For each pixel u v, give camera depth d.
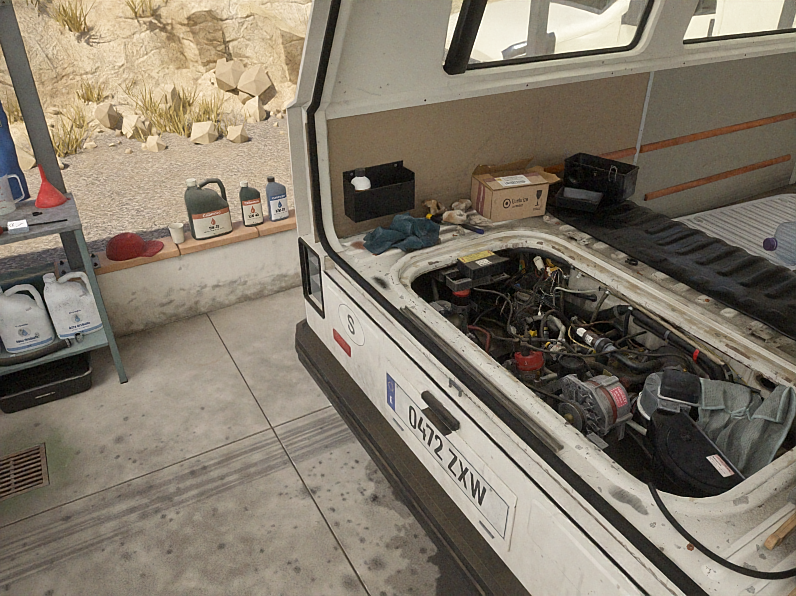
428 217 2.083
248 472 2.242
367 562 1.916
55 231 2.258
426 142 2.002
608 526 1.067
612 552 1.034
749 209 2.968
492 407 1.278
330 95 1.708
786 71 2.849
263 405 2.560
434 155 2.043
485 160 2.164
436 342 1.478
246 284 3.234
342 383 1.898
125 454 2.322
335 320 1.901
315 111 1.728
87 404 2.571
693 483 1.228
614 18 5.020
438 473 1.538
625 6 5.012
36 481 2.220
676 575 0.933
